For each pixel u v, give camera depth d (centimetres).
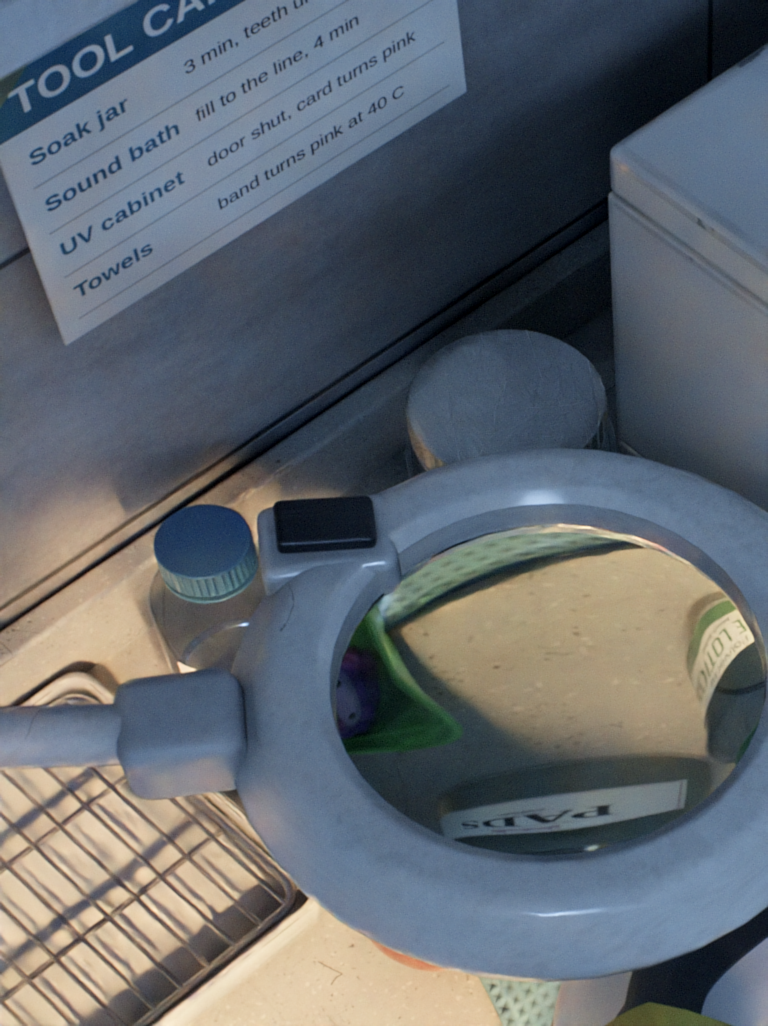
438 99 105.6
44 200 92.2
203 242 100.6
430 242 114.2
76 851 108.4
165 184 96.5
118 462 108.2
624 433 118.2
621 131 119.6
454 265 116.9
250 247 104.7
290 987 105.4
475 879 60.7
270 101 97.7
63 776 110.5
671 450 115.5
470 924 60.7
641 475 67.6
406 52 101.9
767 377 103.8
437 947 61.2
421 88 104.2
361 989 105.4
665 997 65.7
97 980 105.1
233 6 92.5
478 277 119.2
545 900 60.5
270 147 99.7
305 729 63.0
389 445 119.6
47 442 103.6
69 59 88.2
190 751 62.7
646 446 117.3
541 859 61.3
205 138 96.4
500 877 60.8
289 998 105.1
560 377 108.0
